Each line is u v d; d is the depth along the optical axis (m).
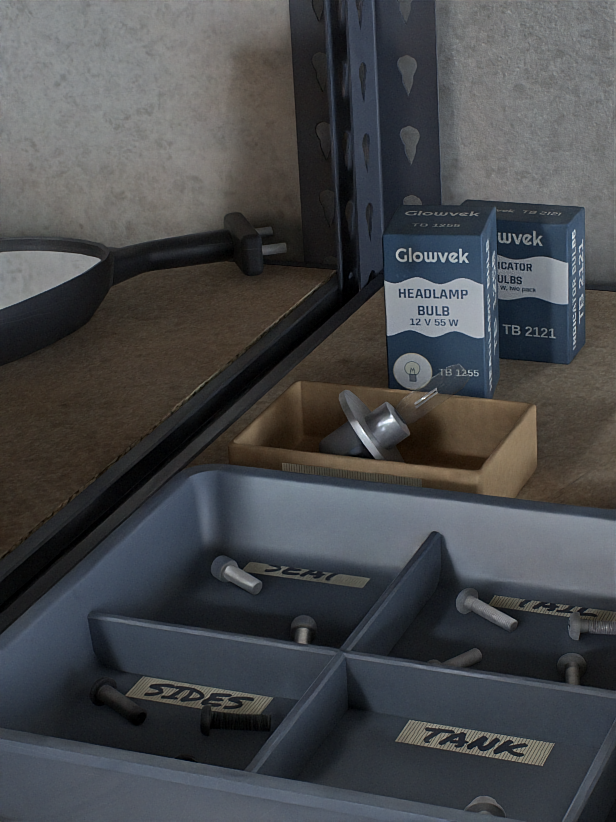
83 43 1.181
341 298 1.120
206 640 0.713
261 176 1.169
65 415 0.967
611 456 0.890
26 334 1.011
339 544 0.794
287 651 0.702
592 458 0.889
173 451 0.952
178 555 0.793
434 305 0.924
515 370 0.988
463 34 1.091
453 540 0.774
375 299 1.093
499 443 0.882
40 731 0.696
